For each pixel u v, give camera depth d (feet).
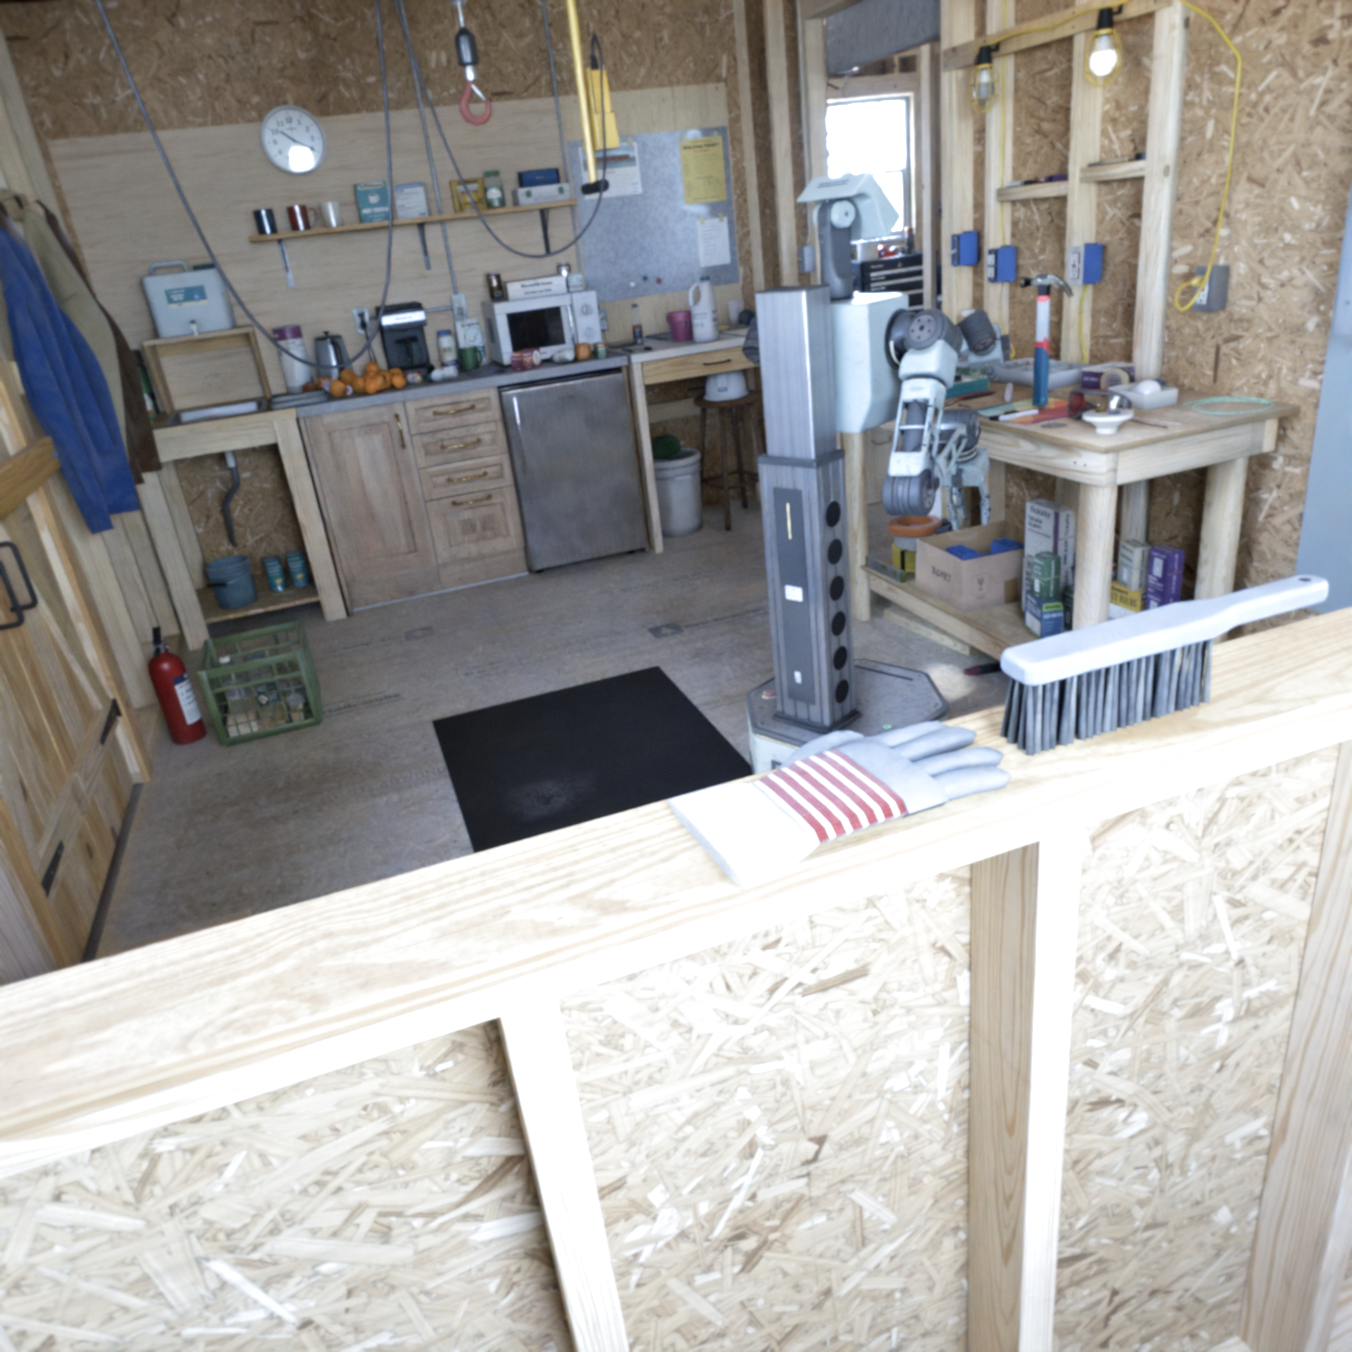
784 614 7.903
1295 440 8.091
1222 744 2.472
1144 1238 3.813
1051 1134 2.898
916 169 26.818
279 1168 2.411
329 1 13.670
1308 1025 3.553
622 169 15.585
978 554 11.288
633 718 10.614
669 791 9.178
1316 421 7.881
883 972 2.855
